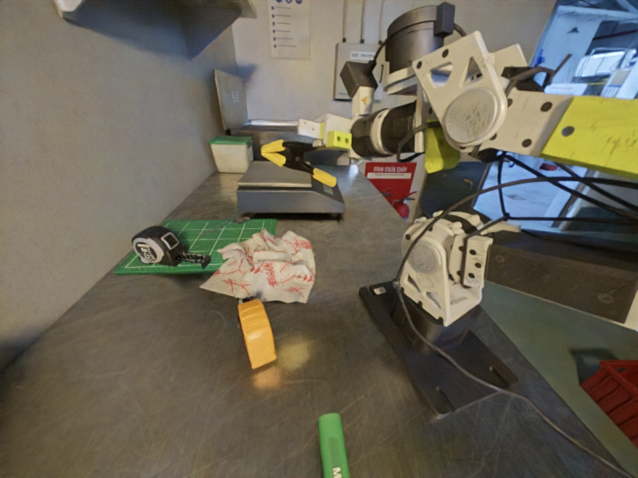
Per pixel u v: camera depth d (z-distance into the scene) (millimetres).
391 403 272
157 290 412
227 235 572
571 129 151
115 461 221
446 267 257
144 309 375
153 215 604
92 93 432
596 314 164
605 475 225
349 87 329
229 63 1357
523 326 1414
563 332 1387
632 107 129
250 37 1469
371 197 838
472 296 305
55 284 357
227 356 313
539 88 193
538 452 238
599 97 139
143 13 586
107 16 472
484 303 1566
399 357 315
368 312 386
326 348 328
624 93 1962
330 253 528
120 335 334
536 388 292
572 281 170
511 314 1492
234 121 1283
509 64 219
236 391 277
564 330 1399
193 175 845
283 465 223
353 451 233
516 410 270
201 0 720
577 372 1180
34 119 335
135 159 542
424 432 249
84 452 226
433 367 299
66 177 379
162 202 646
